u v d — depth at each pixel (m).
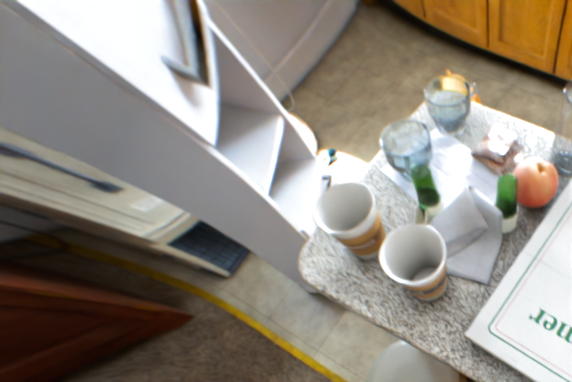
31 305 1.228
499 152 0.594
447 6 1.794
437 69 1.971
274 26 1.802
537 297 0.503
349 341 1.454
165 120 0.679
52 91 0.692
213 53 0.775
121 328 1.349
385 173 0.624
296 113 1.859
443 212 0.563
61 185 1.325
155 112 0.671
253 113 0.944
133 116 0.690
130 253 1.574
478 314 0.496
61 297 1.240
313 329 1.470
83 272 1.547
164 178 0.819
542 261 0.522
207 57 0.721
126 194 1.330
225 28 1.688
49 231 1.592
